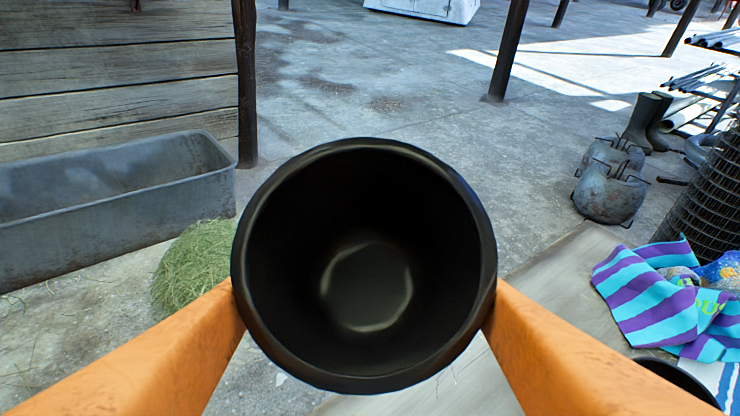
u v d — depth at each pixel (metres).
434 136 2.784
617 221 2.046
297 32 4.742
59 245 1.360
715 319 0.443
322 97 3.145
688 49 6.742
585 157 2.427
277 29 4.756
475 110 3.291
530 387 0.086
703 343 0.429
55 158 1.527
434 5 5.933
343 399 0.363
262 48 4.041
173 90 1.734
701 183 1.701
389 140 0.125
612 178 1.991
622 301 0.481
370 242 0.163
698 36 2.987
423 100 3.343
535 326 0.087
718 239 1.652
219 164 1.783
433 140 2.729
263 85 3.207
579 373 0.070
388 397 0.369
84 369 0.069
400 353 0.126
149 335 0.081
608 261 0.530
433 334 0.123
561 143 2.931
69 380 0.066
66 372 1.164
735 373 0.432
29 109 1.456
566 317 0.474
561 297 0.500
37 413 0.058
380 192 0.144
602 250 0.589
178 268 1.342
